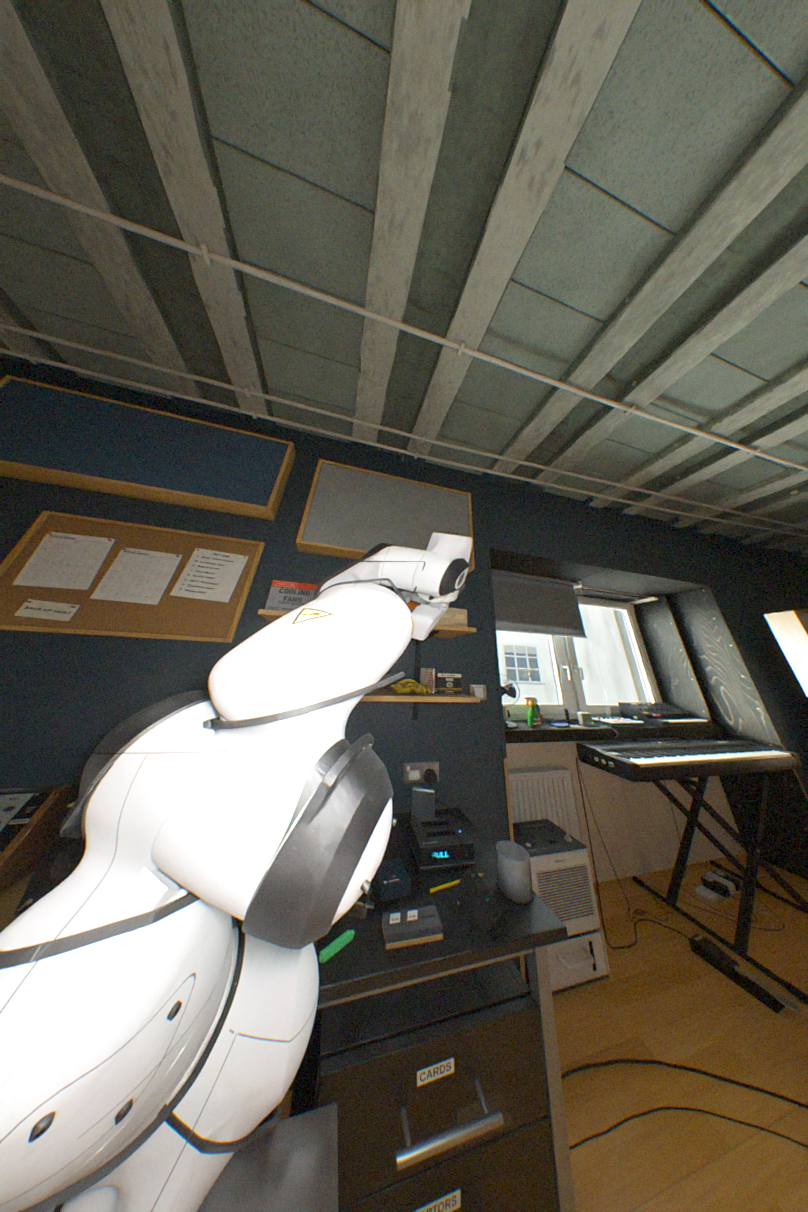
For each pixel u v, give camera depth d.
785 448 1.481
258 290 0.940
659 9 0.521
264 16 0.541
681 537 2.182
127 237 0.816
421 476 1.627
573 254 0.828
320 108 0.628
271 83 0.603
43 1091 0.088
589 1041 0.760
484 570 1.474
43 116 0.625
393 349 1.054
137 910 0.121
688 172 0.687
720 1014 0.834
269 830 0.125
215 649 0.978
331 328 1.037
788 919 1.182
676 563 2.015
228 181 0.729
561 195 0.727
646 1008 0.841
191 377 1.175
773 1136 0.614
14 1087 0.086
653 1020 0.813
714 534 2.355
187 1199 0.163
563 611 1.909
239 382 1.204
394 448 1.515
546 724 1.601
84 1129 0.098
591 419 1.358
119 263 0.854
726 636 1.869
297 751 0.148
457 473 1.729
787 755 1.476
